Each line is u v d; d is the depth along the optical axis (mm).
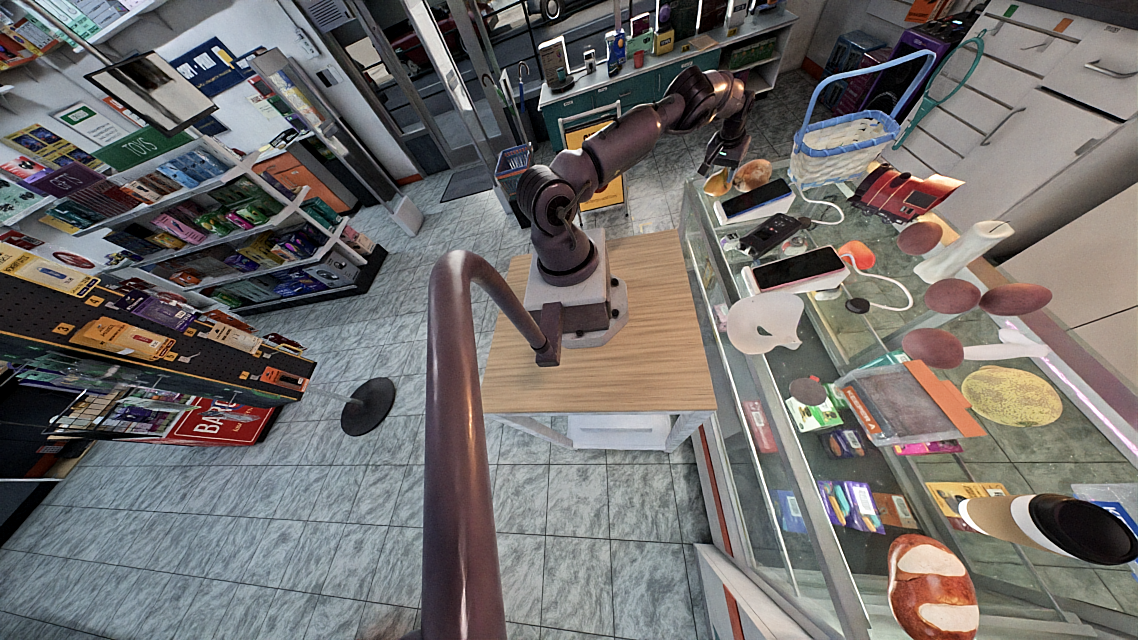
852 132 676
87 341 886
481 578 84
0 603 1917
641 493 1262
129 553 1848
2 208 2450
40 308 841
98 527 2046
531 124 3180
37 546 2111
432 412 112
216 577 1596
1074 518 273
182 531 1827
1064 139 985
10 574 2034
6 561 2116
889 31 1910
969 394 398
